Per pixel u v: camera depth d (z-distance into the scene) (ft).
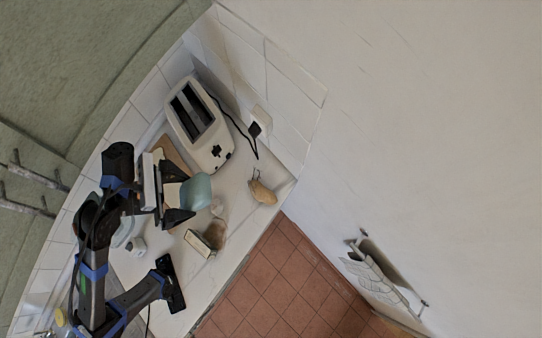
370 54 0.838
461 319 1.453
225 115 3.094
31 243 0.980
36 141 0.809
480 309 1.108
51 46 0.683
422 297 1.962
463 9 0.411
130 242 2.462
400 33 0.655
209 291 2.593
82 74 0.921
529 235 0.525
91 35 0.854
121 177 1.278
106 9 0.849
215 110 2.419
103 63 1.011
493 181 0.614
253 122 2.212
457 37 0.478
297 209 4.155
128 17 0.992
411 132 0.912
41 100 0.755
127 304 1.617
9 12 0.433
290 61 1.311
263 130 2.209
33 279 1.966
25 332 2.035
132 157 1.321
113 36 0.977
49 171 0.953
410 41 0.641
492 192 0.641
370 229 2.044
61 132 0.955
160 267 2.635
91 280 1.121
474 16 0.393
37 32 0.587
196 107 2.700
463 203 0.835
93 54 0.923
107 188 1.217
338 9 0.808
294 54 1.263
